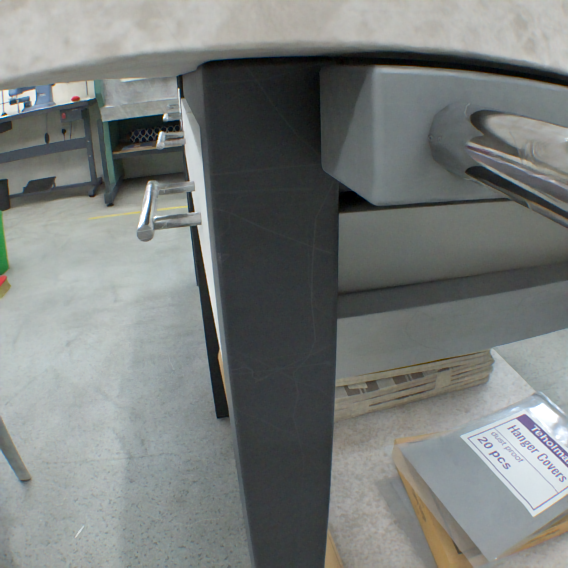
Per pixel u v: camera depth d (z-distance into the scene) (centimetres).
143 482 101.2
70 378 138.9
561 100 9.5
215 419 121.9
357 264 24.0
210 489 99.7
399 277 24.9
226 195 14.0
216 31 7.6
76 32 7.1
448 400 91.0
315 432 18.6
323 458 19.4
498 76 9.1
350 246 23.6
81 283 203.9
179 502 96.0
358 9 7.9
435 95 9.0
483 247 25.2
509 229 25.1
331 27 7.9
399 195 9.7
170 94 316.0
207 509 94.2
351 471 76.1
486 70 14.6
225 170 13.7
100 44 7.3
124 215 296.9
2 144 362.4
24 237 270.9
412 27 8.2
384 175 9.5
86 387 134.9
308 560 22.9
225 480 102.2
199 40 7.6
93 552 81.1
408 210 23.4
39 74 7.3
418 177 9.6
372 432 84.6
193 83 37.7
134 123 379.9
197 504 95.5
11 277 214.3
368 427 86.0
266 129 13.4
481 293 23.1
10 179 377.1
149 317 173.6
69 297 191.4
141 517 91.5
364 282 24.6
